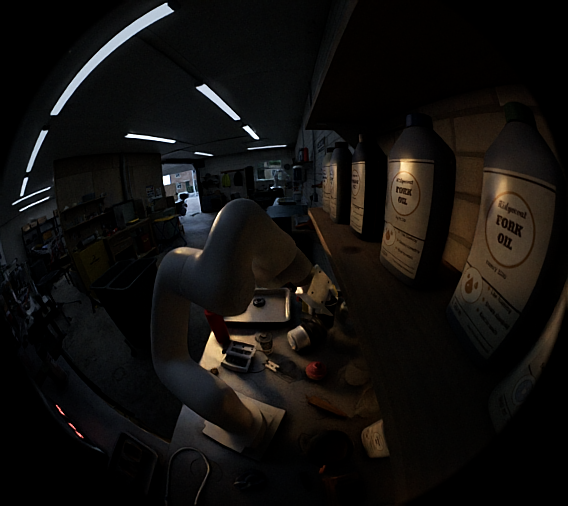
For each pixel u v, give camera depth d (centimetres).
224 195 753.9
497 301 6.1
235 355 50.6
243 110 225.2
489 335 6.0
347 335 58.1
